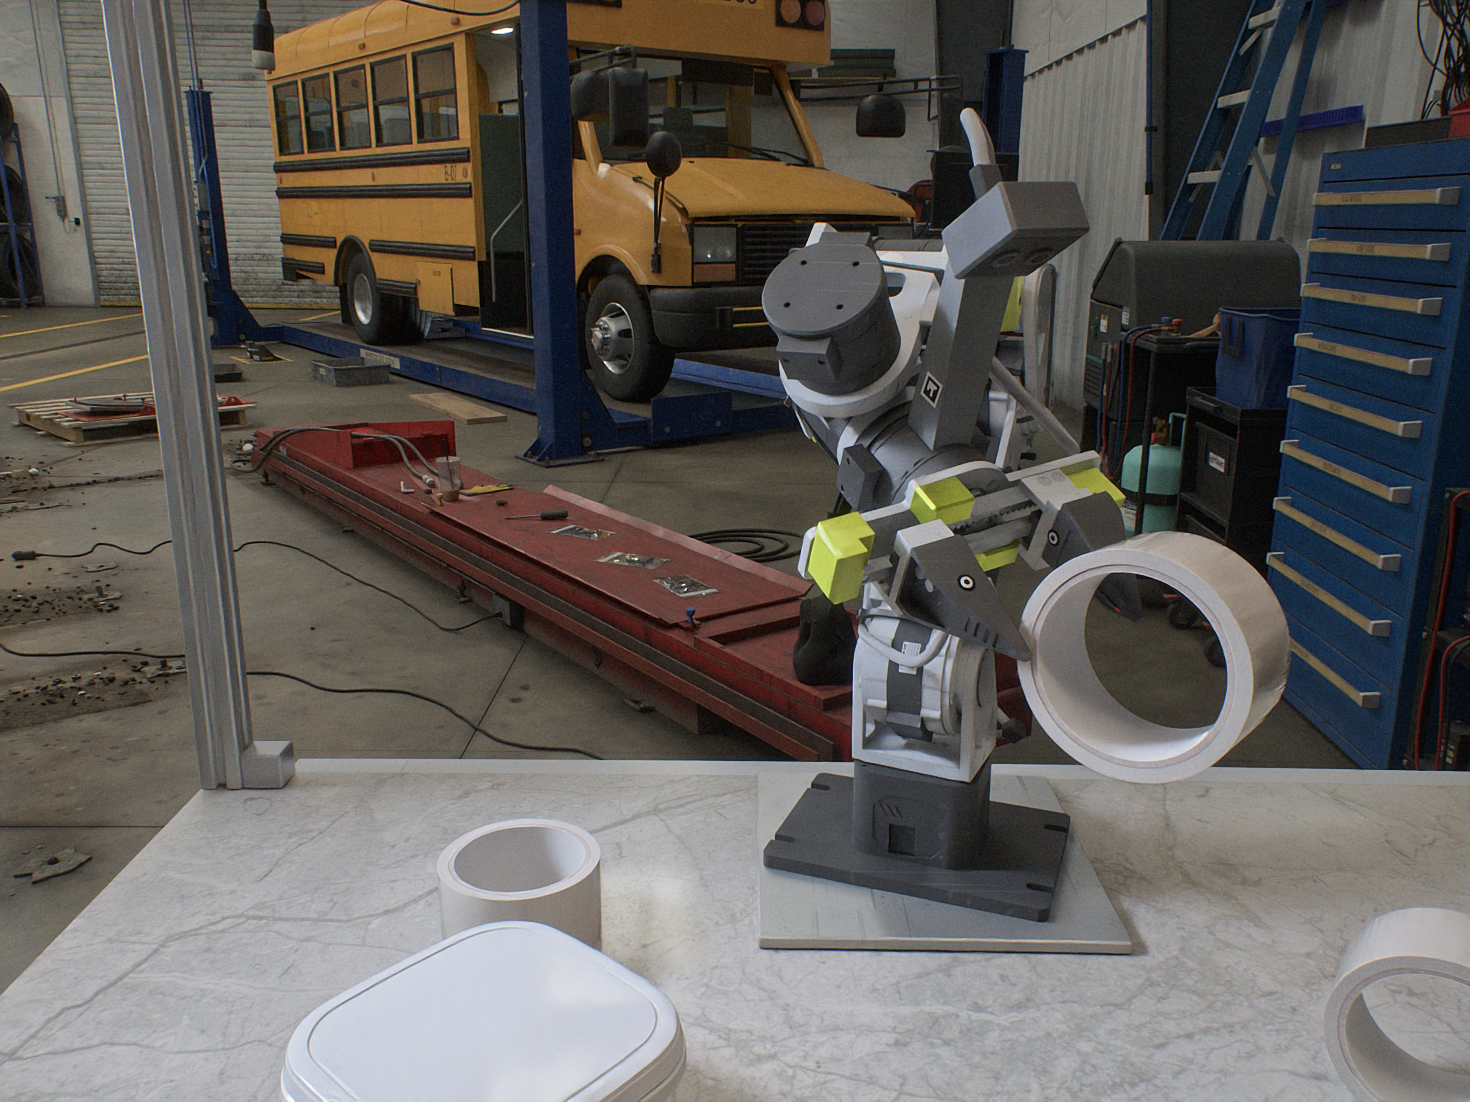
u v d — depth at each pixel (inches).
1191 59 222.45
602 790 35.85
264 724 129.57
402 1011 21.66
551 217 251.12
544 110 245.42
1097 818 34.42
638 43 304.80
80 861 102.20
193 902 30.12
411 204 368.04
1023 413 31.74
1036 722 130.97
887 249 25.34
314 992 26.68
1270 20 191.14
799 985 26.92
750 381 359.54
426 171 355.54
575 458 265.74
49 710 132.59
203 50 622.95
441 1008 21.71
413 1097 19.64
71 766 119.97
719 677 119.90
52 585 176.81
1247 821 34.36
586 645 144.52
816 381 21.80
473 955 23.30
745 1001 26.37
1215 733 18.32
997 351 31.58
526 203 312.82
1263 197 215.24
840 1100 23.50
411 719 130.87
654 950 28.15
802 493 237.04
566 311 257.61
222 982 27.04
